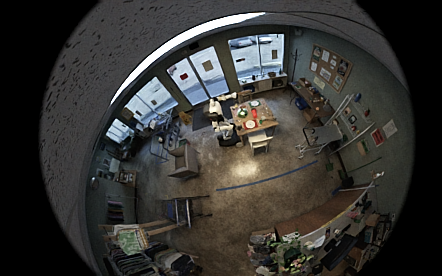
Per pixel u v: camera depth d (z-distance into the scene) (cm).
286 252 55.9
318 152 171.5
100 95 8.7
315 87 180.1
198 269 100.1
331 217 64.3
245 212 175.8
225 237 153.9
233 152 254.1
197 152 270.1
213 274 90.2
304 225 91.3
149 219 210.3
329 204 103.1
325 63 106.0
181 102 348.5
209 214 185.6
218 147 274.2
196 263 116.2
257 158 228.2
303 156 192.6
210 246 145.7
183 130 354.5
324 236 45.4
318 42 85.4
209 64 248.6
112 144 428.2
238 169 229.1
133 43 5.5
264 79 278.5
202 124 336.7
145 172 318.3
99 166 275.3
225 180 224.7
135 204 250.0
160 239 166.3
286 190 172.5
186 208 134.6
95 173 226.8
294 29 117.2
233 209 185.9
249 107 214.2
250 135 213.4
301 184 166.1
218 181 228.1
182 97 329.4
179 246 151.5
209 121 333.4
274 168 204.5
